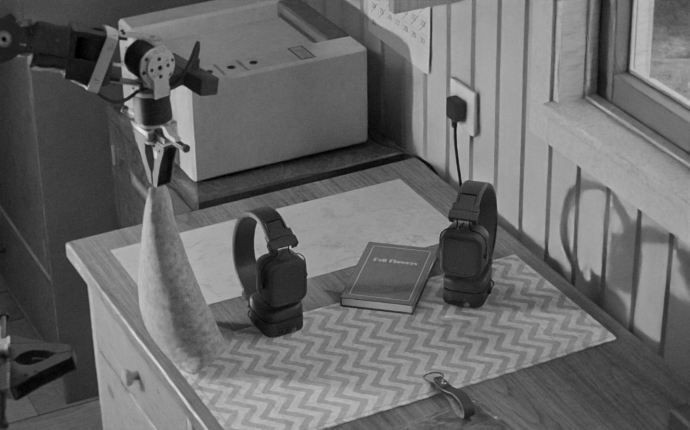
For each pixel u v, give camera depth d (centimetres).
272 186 320.2
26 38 240.4
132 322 277.8
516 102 294.2
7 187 392.4
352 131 330.6
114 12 352.6
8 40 239.6
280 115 321.7
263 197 315.0
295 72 319.2
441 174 325.8
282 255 268.1
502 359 266.6
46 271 377.8
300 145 326.5
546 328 274.3
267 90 318.1
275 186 320.5
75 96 356.6
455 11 306.1
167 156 257.0
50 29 241.4
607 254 280.3
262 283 267.1
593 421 252.0
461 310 279.4
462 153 316.3
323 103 324.9
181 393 259.9
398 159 330.8
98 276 290.7
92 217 370.7
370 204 311.8
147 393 287.0
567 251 290.2
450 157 322.5
